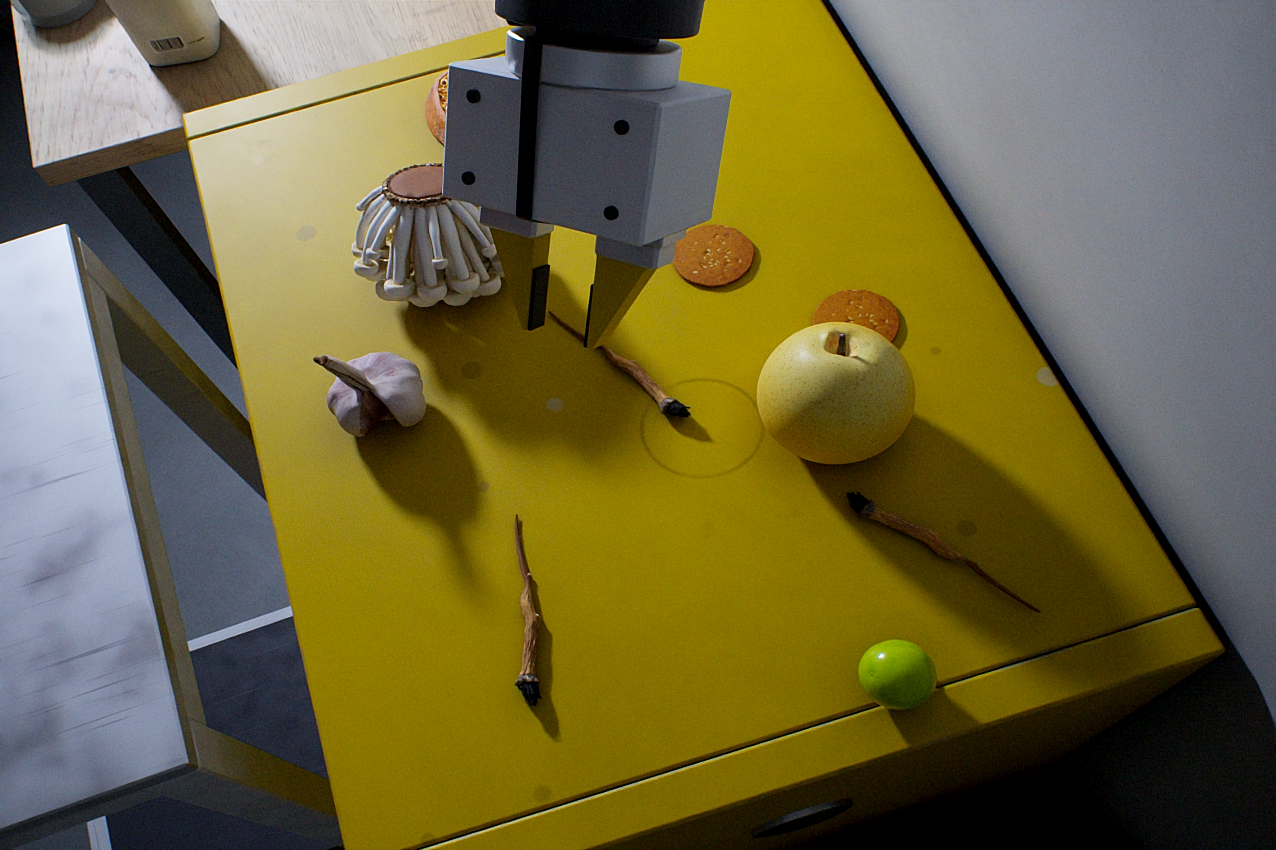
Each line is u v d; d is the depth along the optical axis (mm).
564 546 671
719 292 741
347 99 846
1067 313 671
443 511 687
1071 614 627
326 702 640
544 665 639
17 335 763
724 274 743
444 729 628
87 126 991
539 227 523
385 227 697
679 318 735
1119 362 633
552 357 730
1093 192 596
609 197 470
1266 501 544
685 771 607
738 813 628
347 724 634
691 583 654
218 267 785
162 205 2107
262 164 824
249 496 1819
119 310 854
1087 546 644
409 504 691
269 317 763
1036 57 604
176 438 1879
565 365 726
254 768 721
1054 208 642
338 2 1034
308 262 781
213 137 840
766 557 657
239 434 1055
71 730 637
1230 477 567
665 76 470
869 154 781
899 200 762
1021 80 627
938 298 725
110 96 1005
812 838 925
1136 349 610
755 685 624
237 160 828
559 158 475
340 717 636
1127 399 639
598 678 633
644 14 443
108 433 723
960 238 744
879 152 781
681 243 757
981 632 627
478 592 662
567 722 624
